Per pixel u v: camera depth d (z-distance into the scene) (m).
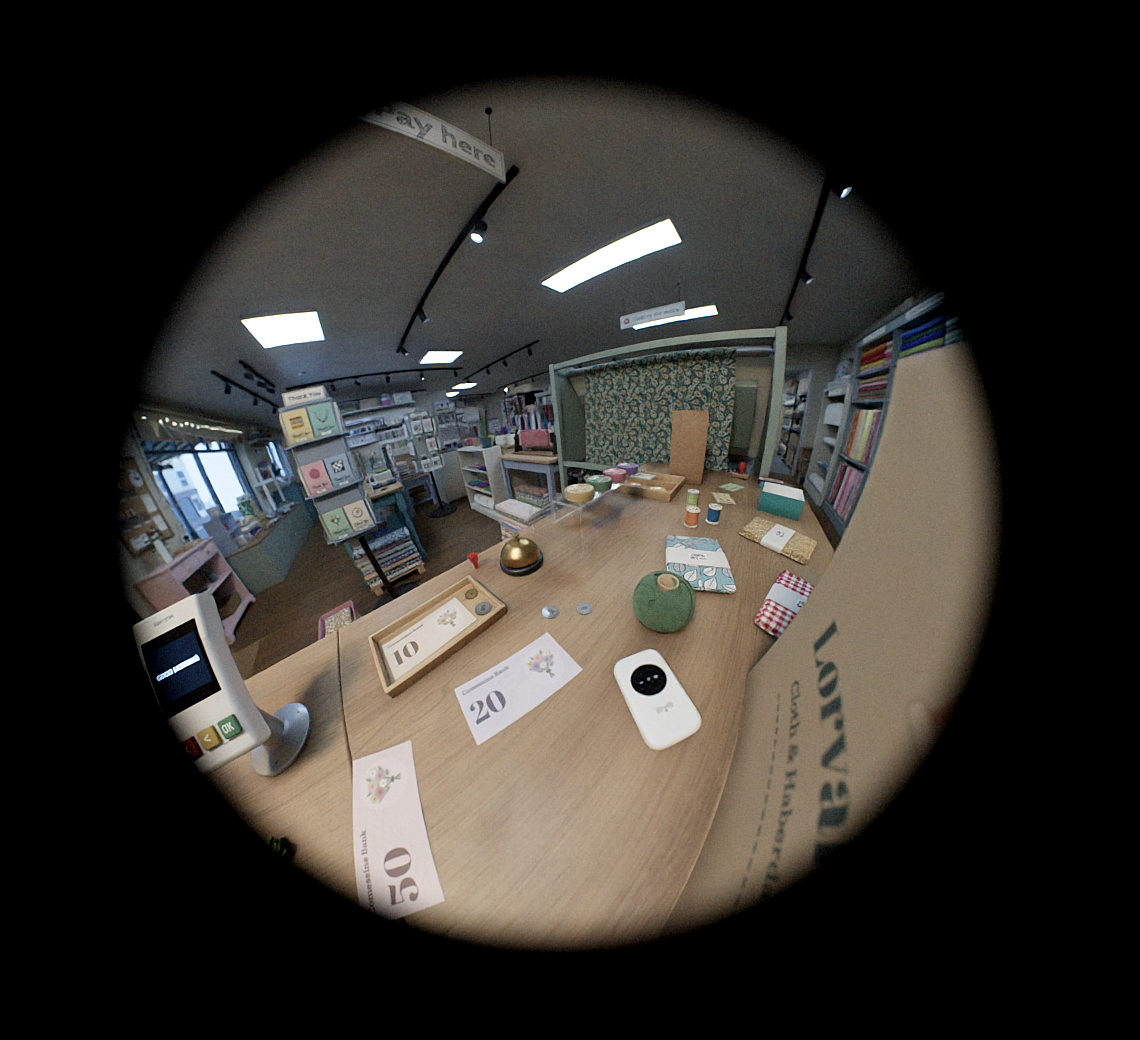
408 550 1.668
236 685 0.076
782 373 0.545
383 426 3.925
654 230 0.838
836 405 1.779
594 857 0.067
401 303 1.358
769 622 0.205
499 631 0.274
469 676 0.214
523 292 1.650
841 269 0.644
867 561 0.064
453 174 0.425
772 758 0.069
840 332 1.499
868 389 1.109
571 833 0.083
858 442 1.328
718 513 0.447
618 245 1.014
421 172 0.372
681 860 0.055
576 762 0.132
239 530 1.410
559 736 0.154
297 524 2.555
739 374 0.779
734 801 0.070
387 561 1.545
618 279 1.496
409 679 0.194
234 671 0.082
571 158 0.420
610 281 1.534
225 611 0.929
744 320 1.997
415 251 0.844
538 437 1.991
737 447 1.110
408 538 1.651
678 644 0.226
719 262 1.062
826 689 0.061
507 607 0.313
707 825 0.071
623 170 0.470
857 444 1.342
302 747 0.104
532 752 0.142
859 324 1.164
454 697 0.189
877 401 0.969
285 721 0.114
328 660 0.208
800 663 0.094
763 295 1.350
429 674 0.213
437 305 1.571
